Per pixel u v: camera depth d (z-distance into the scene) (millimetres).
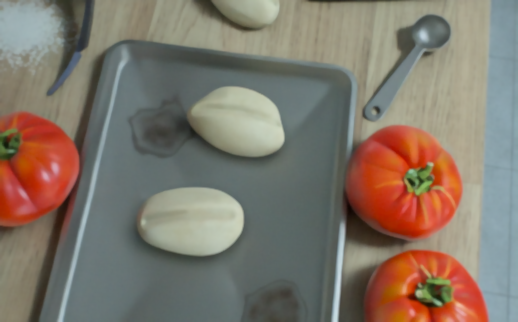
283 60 731
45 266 658
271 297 647
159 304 645
